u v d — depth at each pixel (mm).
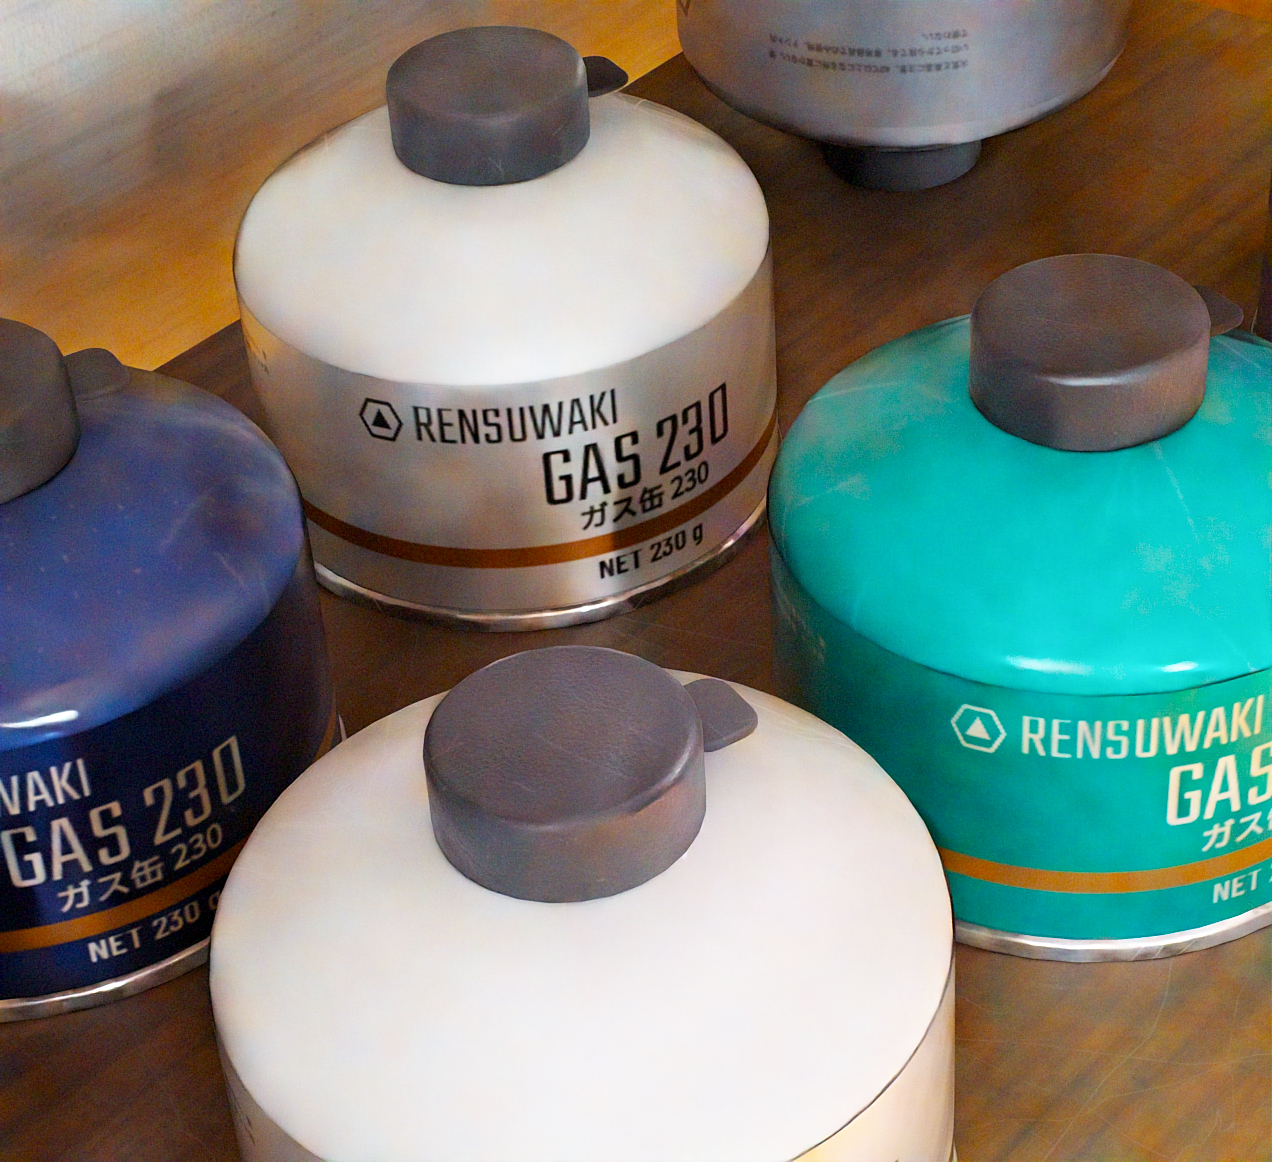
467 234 522
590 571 544
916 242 657
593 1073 364
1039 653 436
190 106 667
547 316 516
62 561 450
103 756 448
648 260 525
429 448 525
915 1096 385
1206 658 436
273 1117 378
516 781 373
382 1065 369
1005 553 443
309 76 694
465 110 522
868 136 629
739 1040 367
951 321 502
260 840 408
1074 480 447
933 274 646
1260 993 464
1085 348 447
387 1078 368
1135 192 669
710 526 555
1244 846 462
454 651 546
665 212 533
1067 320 454
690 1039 366
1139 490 445
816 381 614
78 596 448
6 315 647
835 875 387
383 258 524
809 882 384
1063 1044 457
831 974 376
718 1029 367
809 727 419
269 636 467
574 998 367
